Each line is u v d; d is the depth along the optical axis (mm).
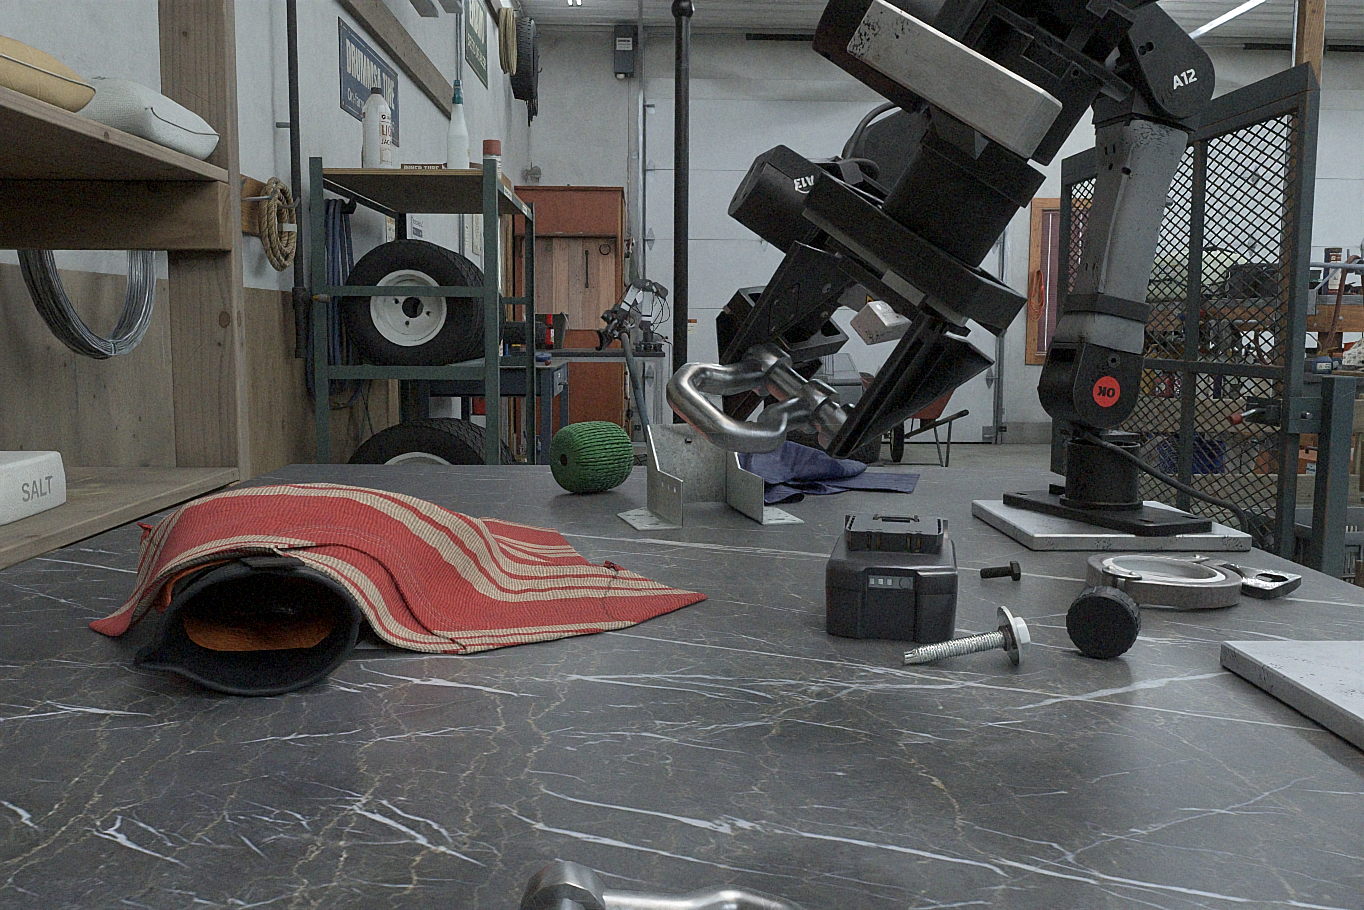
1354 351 4930
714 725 501
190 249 1457
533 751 469
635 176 9809
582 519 1034
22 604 706
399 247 3276
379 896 349
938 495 1198
